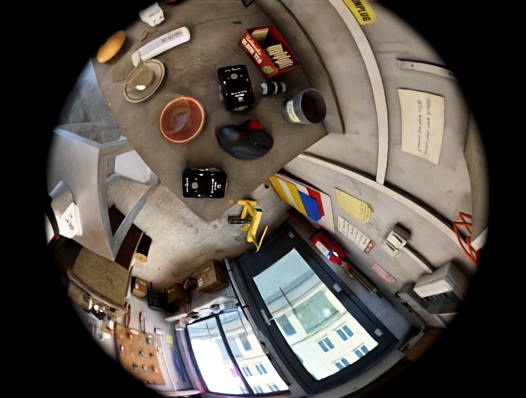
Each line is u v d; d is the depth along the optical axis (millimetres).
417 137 117
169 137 192
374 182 311
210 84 183
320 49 150
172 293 1363
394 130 167
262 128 254
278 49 146
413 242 232
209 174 253
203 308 1090
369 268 677
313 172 675
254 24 114
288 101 242
